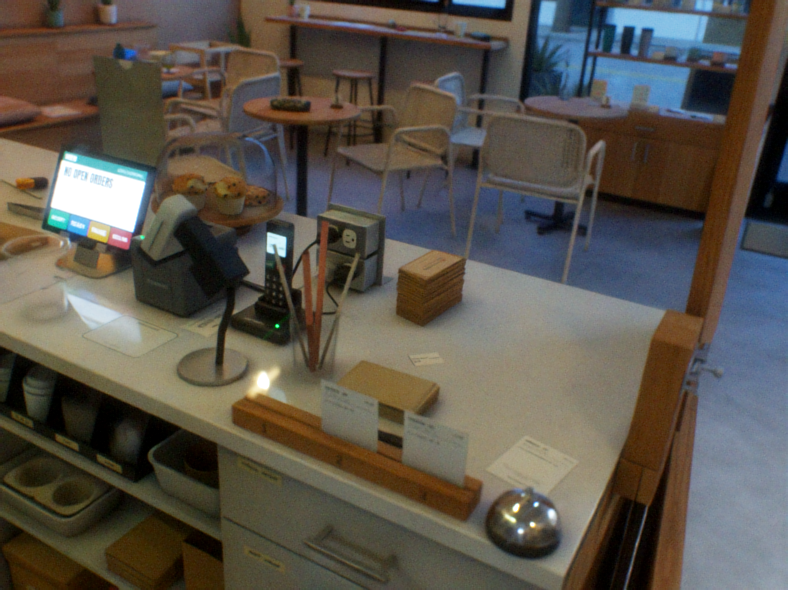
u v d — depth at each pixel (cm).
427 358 115.6
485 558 81.1
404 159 414.9
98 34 508.2
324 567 99.2
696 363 91.8
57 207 140.6
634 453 94.1
